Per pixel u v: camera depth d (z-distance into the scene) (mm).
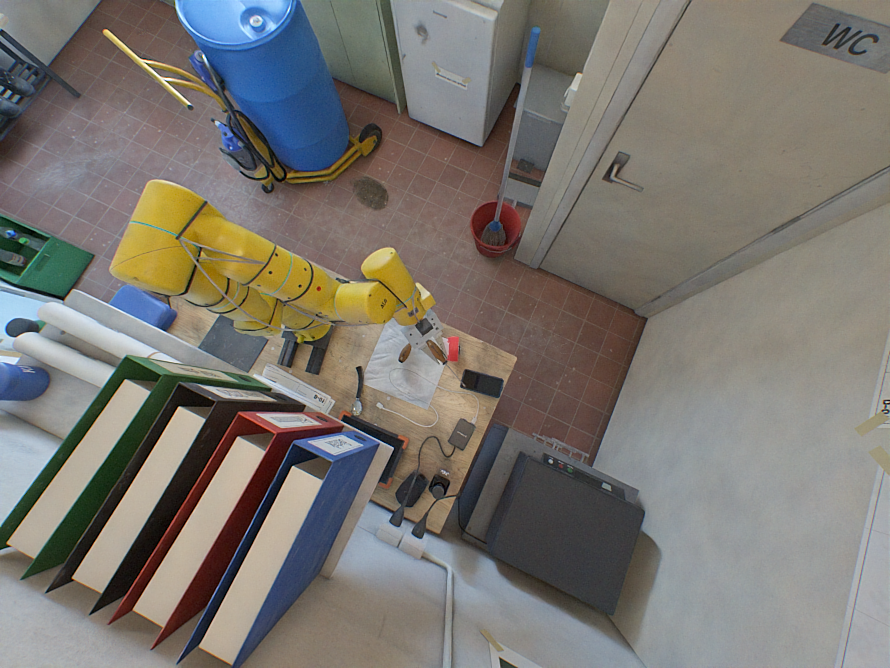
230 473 509
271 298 1009
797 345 1079
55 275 2175
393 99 2519
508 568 1340
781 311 1198
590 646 1046
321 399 1396
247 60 1602
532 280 2290
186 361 851
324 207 2389
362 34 2065
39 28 2491
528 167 2393
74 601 485
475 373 1404
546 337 2219
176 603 479
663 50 921
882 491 741
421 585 921
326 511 586
